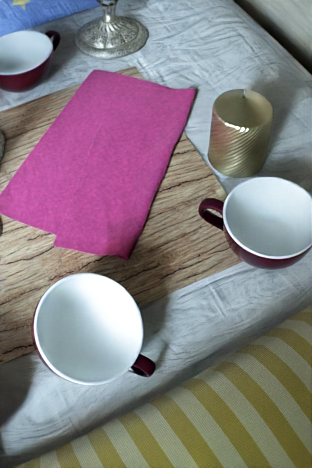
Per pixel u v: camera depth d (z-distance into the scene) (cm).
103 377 48.2
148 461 38.6
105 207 61.2
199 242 58.9
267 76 72.8
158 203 61.7
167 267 57.3
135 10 83.0
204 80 73.1
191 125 68.4
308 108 69.3
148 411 42.9
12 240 59.3
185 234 59.4
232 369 44.0
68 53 77.1
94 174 63.8
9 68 74.4
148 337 53.3
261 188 57.8
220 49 76.5
